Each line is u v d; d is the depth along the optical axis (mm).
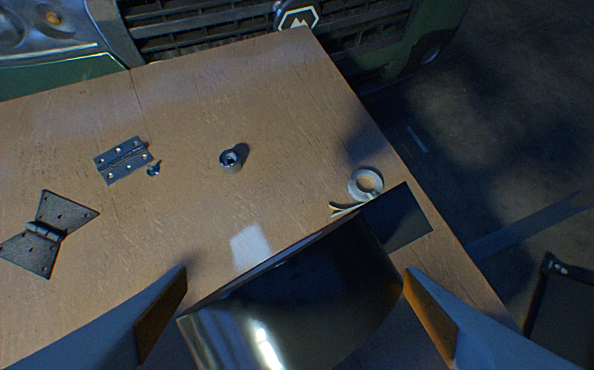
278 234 405
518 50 1741
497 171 1342
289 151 469
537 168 1358
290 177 447
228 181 440
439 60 1675
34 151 451
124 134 472
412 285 107
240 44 582
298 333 89
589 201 1287
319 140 481
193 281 372
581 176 1346
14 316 347
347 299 95
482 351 69
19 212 406
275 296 91
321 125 495
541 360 66
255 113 502
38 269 370
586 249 1185
